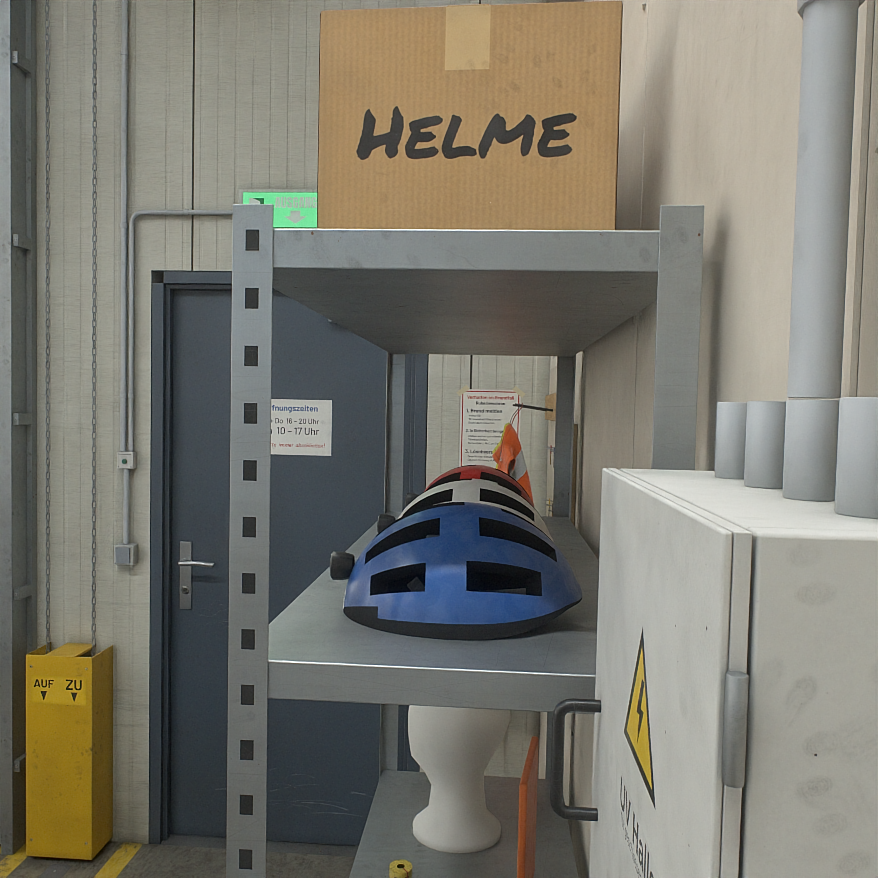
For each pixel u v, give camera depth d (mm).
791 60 502
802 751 271
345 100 868
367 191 870
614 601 498
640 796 400
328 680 671
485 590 953
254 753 676
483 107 852
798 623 269
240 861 681
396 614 762
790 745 271
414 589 776
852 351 407
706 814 281
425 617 750
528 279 684
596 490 1382
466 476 1401
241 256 658
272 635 747
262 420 662
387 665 668
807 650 269
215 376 2757
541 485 2640
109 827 2780
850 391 408
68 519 2768
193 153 2683
